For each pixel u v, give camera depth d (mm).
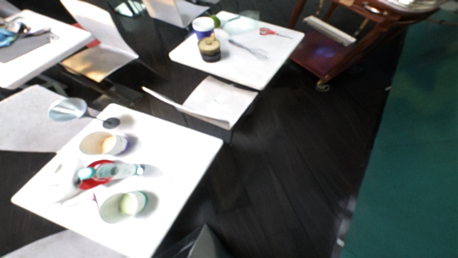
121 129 612
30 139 760
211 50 663
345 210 1155
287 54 783
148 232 475
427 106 1030
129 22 2017
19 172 1252
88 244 670
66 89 1584
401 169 940
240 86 1234
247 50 769
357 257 872
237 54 780
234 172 1261
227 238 1081
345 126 1432
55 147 880
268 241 1075
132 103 1495
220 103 1019
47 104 737
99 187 526
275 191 1205
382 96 1562
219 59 749
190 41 816
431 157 833
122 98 1511
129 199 503
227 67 745
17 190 1198
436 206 700
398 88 1390
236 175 1252
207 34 691
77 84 1610
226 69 740
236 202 1172
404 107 1200
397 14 789
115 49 1235
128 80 1634
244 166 1281
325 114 1482
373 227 889
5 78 711
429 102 1034
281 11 2127
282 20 2049
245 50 792
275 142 1366
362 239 905
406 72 1419
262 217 1134
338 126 1432
